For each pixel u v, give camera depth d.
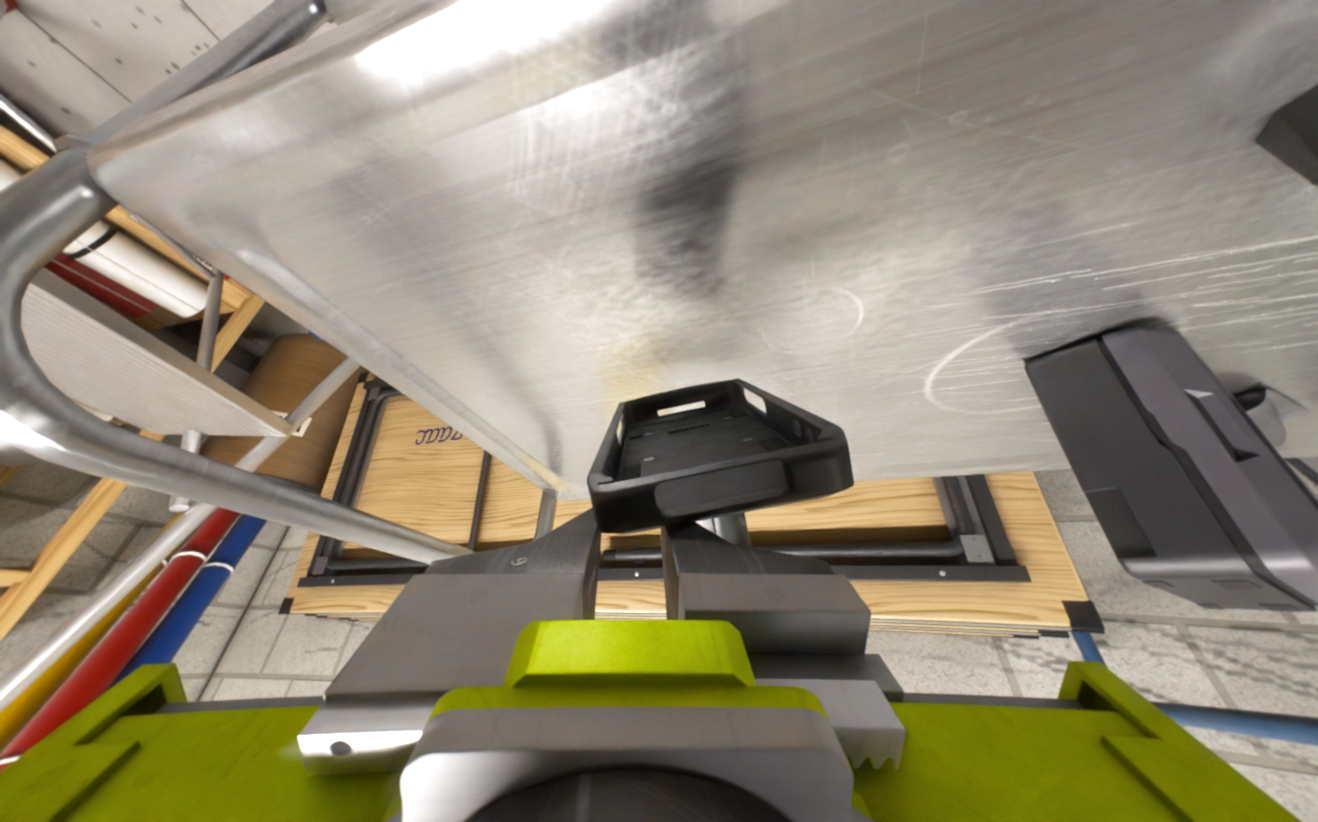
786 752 0.051
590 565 0.112
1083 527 0.988
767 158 0.207
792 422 0.172
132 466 0.236
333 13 0.387
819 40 0.170
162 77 0.912
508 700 0.056
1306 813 0.739
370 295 0.299
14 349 0.208
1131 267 0.254
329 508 0.325
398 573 1.127
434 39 0.170
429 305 0.304
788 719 0.054
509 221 0.243
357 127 0.200
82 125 1.007
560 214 0.238
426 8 0.164
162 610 0.989
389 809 0.061
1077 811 0.065
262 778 0.068
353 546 1.208
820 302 0.285
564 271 0.272
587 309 0.300
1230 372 0.331
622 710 0.055
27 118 0.755
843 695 0.070
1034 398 0.369
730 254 0.255
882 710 0.068
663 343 0.328
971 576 0.734
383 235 0.256
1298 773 0.758
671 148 0.205
